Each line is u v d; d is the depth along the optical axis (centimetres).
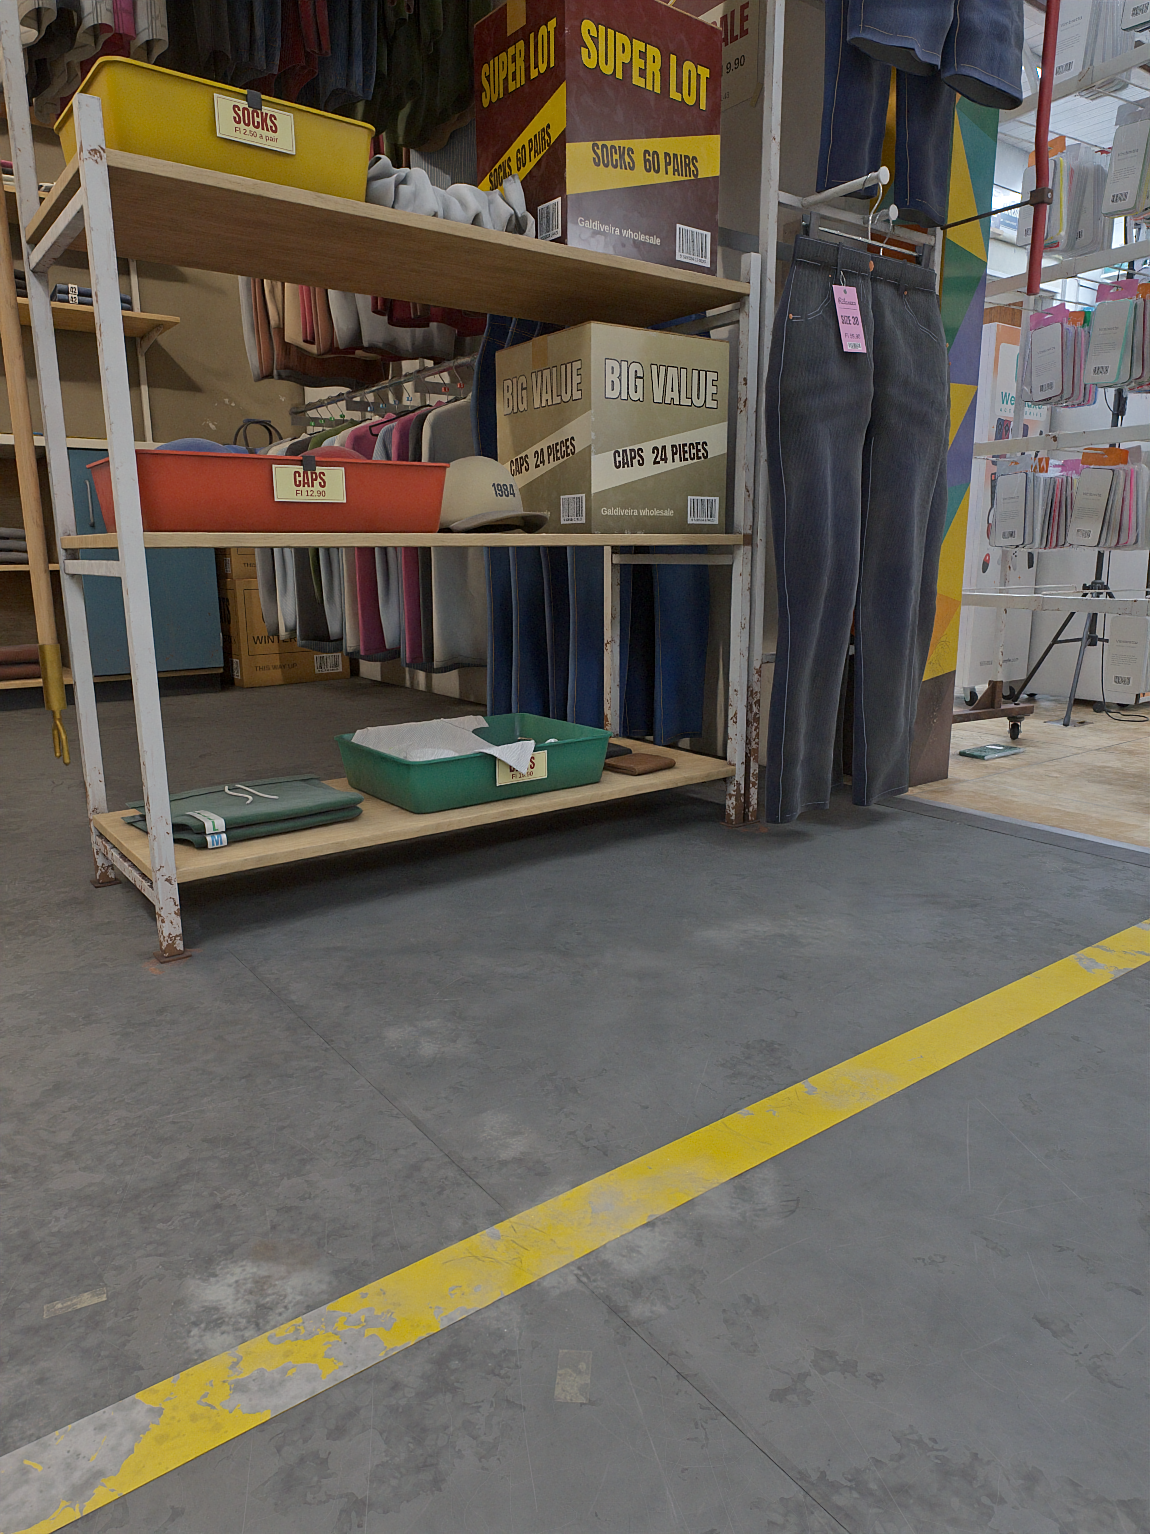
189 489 128.0
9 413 372.1
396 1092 99.9
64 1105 98.0
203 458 127.9
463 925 144.2
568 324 195.0
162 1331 69.5
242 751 270.9
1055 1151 89.4
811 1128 93.1
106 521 145.9
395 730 182.0
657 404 169.3
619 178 156.3
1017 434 254.0
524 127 156.1
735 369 238.2
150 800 127.7
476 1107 97.1
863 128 171.4
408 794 157.7
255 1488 57.8
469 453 266.7
